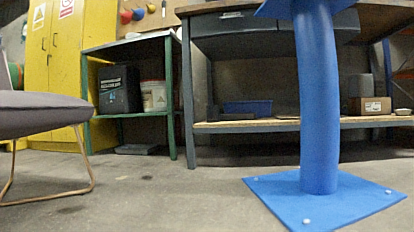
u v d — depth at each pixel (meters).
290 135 1.565
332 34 0.576
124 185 0.813
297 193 0.643
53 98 0.576
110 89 1.435
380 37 1.160
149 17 1.706
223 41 1.064
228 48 1.205
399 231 0.349
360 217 0.435
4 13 2.529
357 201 0.517
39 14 1.451
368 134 1.432
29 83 1.514
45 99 0.520
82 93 1.358
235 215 0.559
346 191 0.598
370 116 0.959
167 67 1.210
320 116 0.589
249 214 0.558
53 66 1.428
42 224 0.447
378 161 0.882
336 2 0.595
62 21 1.387
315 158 0.606
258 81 1.586
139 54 1.566
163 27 1.691
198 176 0.933
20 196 0.603
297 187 0.693
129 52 1.477
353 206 0.494
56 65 1.420
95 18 1.490
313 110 0.602
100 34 1.575
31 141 1.590
